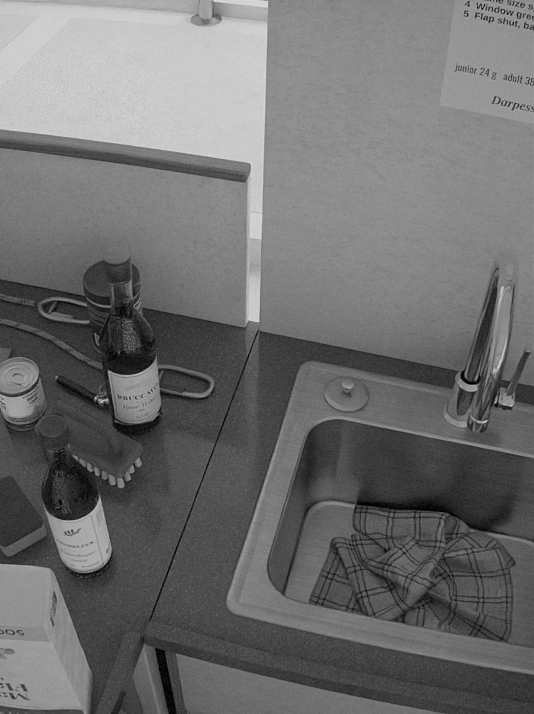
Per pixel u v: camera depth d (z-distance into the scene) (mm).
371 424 1225
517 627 1196
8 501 1080
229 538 1089
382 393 1263
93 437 1141
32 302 1377
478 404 926
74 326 1352
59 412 1137
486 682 946
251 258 1483
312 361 1304
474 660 963
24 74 1867
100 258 1329
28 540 1060
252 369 1295
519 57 922
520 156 1014
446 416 1225
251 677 1019
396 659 971
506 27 900
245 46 1962
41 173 1236
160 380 1268
